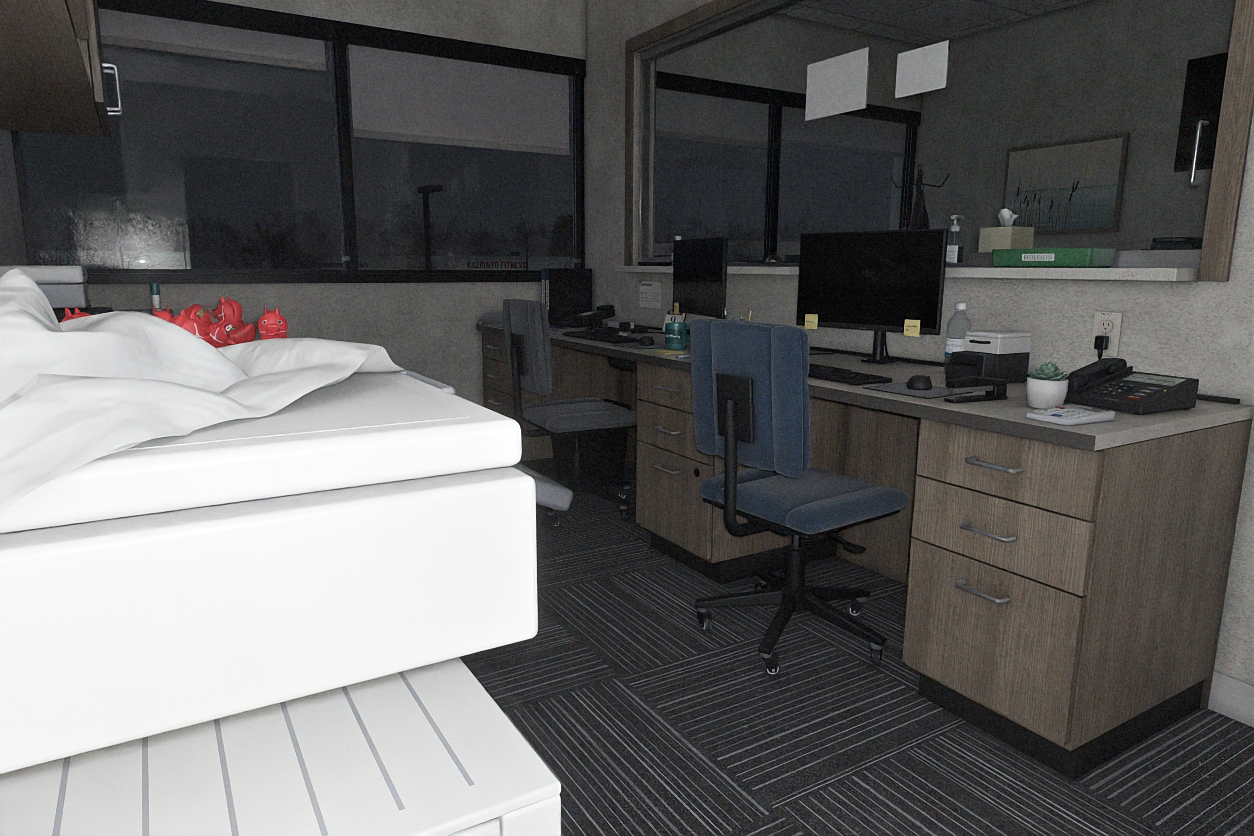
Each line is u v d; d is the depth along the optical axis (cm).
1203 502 176.4
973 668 179.1
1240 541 187.1
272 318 116.2
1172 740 182.6
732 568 272.1
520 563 52.4
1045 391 174.1
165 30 335.1
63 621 39.5
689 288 332.9
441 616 50.1
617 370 423.1
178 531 41.7
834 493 217.0
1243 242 181.2
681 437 270.8
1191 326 191.7
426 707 66.7
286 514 44.4
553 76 427.2
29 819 53.0
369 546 47.0
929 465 184.3
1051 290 220.5
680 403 269.4
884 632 235.9
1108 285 207.4
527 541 52.4
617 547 306.0
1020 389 204.7
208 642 43.2
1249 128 177.5
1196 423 168.5
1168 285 195.2
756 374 197.9
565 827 153.1
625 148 400.1
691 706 195.6
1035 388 175.4
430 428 48.7
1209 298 188.0
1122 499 157.4
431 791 56.1
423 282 403.5
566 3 417.9
